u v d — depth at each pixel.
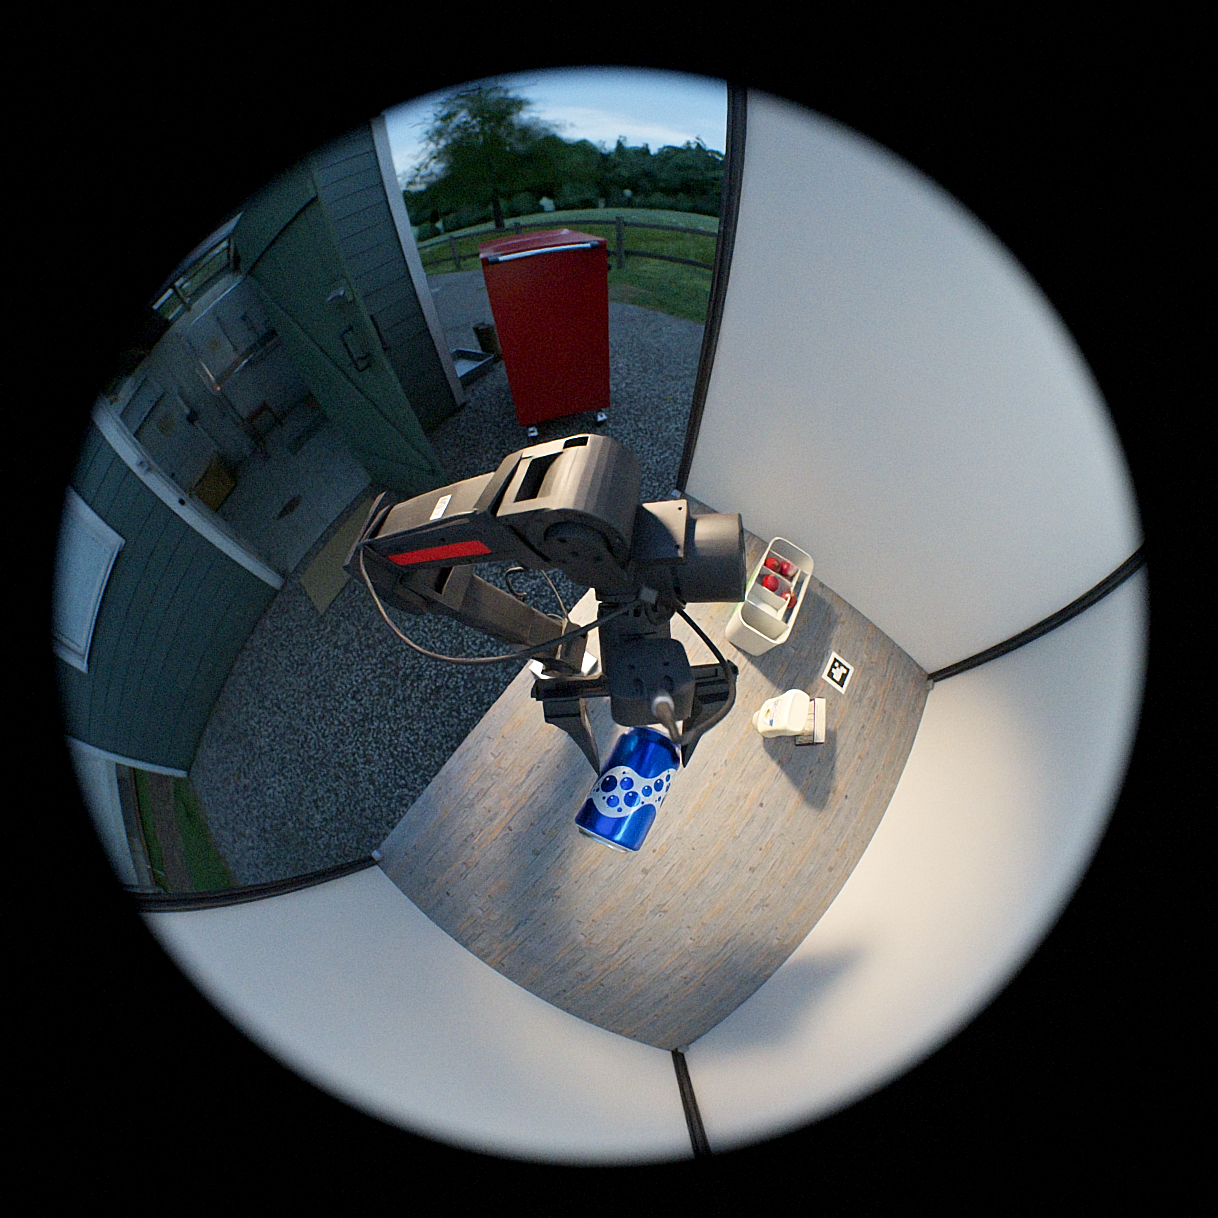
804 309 0.288
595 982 0.412
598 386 1.637
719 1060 0.219
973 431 0.224
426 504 0.244
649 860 0.518
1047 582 0.213
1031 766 0.179
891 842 0.419
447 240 4.131
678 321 2.603
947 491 0.325
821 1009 0.207
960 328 0.134
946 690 0.519
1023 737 0.225
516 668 1.391
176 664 0.943
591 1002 0.388
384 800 1.181
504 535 0.206
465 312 3.048
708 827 0.535
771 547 0.657
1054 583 0.198
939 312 0.143
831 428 0.421
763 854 0.505
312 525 1.768
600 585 0.224
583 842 0.535
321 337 0.714
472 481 0.228
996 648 0.378
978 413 0.199
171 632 0.871
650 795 0.272
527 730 0.614
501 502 0.193
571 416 1.961
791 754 0.574
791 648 0.652
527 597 1.505
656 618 0.250
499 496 0.205
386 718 1.318
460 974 0.355
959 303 0.106
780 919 0.442
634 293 3.008
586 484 0.175
